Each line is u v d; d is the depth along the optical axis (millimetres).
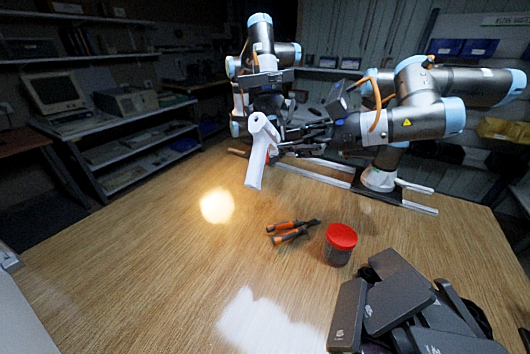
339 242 483
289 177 872
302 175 886
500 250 576
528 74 1257
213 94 3524
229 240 596
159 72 2562
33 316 411
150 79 2510
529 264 1417
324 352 384
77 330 410
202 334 406
